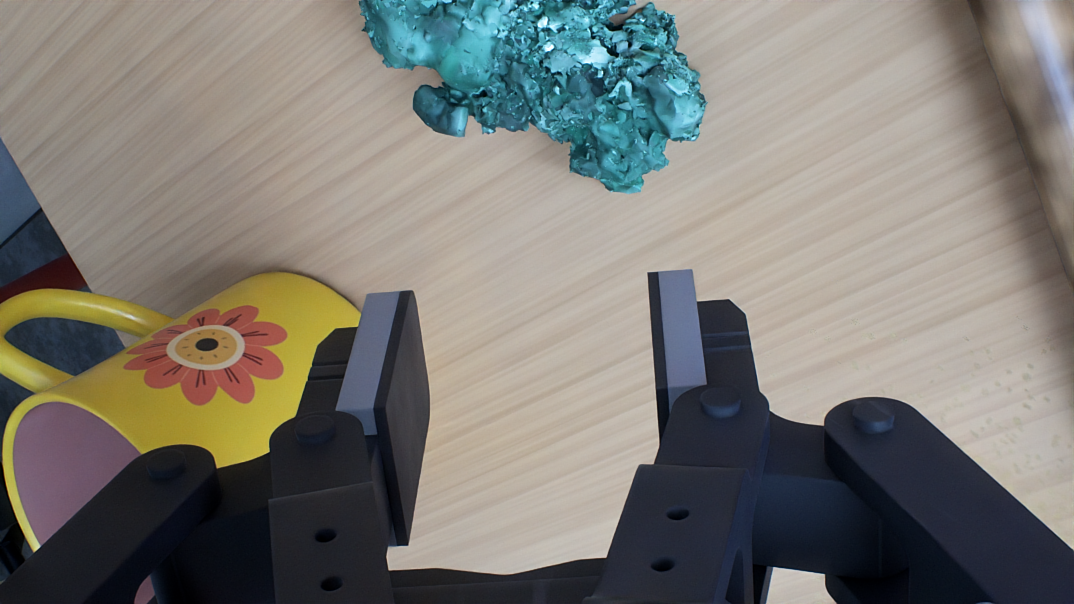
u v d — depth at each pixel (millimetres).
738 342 221
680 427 194
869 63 373
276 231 513
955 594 166
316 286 502
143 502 191
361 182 483
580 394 467
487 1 392
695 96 384
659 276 233
